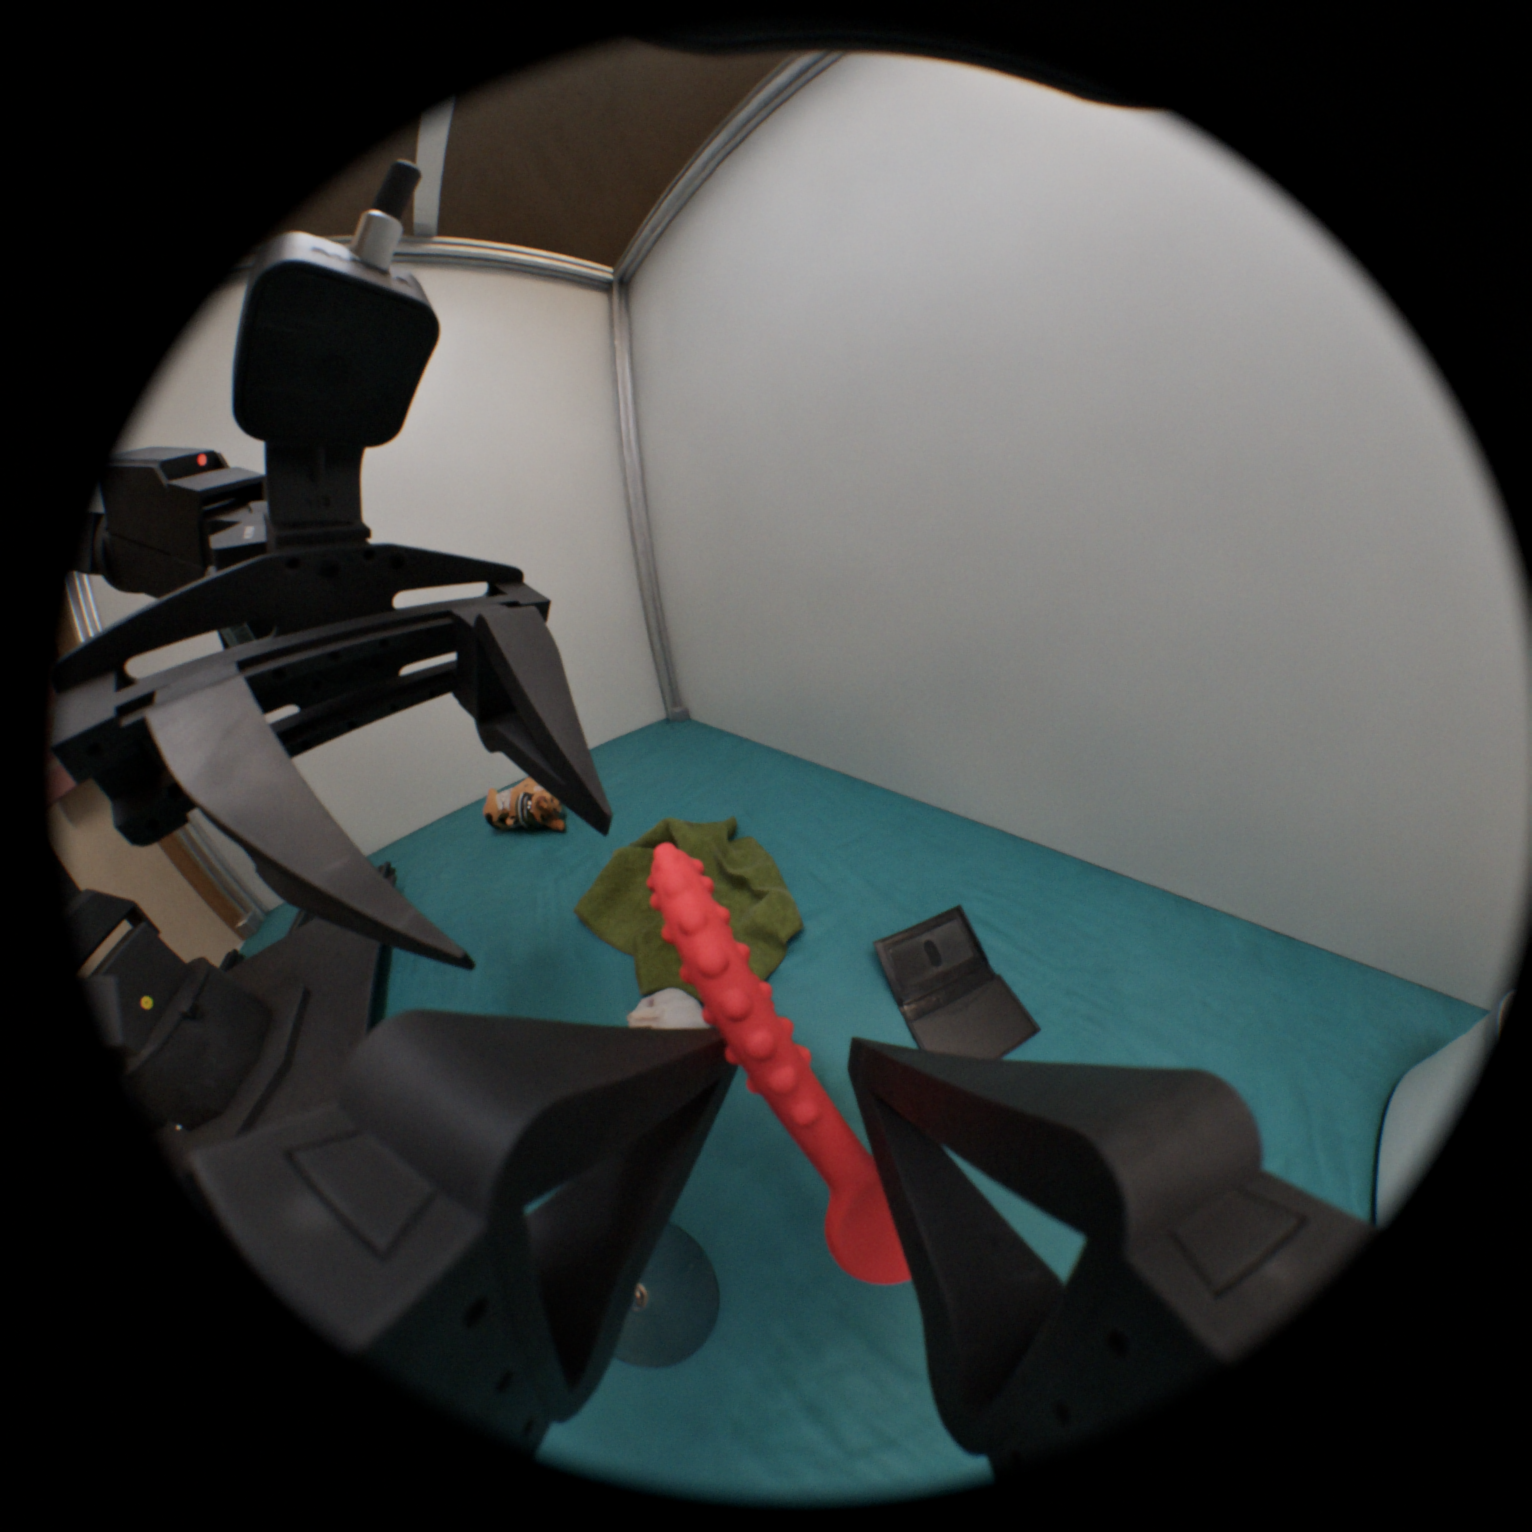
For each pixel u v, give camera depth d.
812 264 0.153
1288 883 0.122
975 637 0.266
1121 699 0.199
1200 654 0.146
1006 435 0.170
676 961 0.222
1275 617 0.099
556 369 0.303
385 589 0.060
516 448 0.329
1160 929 0.181
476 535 0.345
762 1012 0.050
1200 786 0.170
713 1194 0.095
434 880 0.288
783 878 0.299
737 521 0.387
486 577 0.094
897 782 0.396
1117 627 0.183
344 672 0.058
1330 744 0.087
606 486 0.462
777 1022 0.052
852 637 0.355
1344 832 0.083
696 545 0.461
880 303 0.155
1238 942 0.142
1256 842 0.141
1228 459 0.081
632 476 0.465
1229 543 0.105
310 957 0.137
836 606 0.351
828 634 0.375
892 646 0.327
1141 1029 0.127
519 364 0.261
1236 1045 0.088
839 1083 0.147
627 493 0.486
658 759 0.538
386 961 0.183
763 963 0.217
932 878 0.281
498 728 0.090
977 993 0.179
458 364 0.201
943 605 0.273
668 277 0.230
